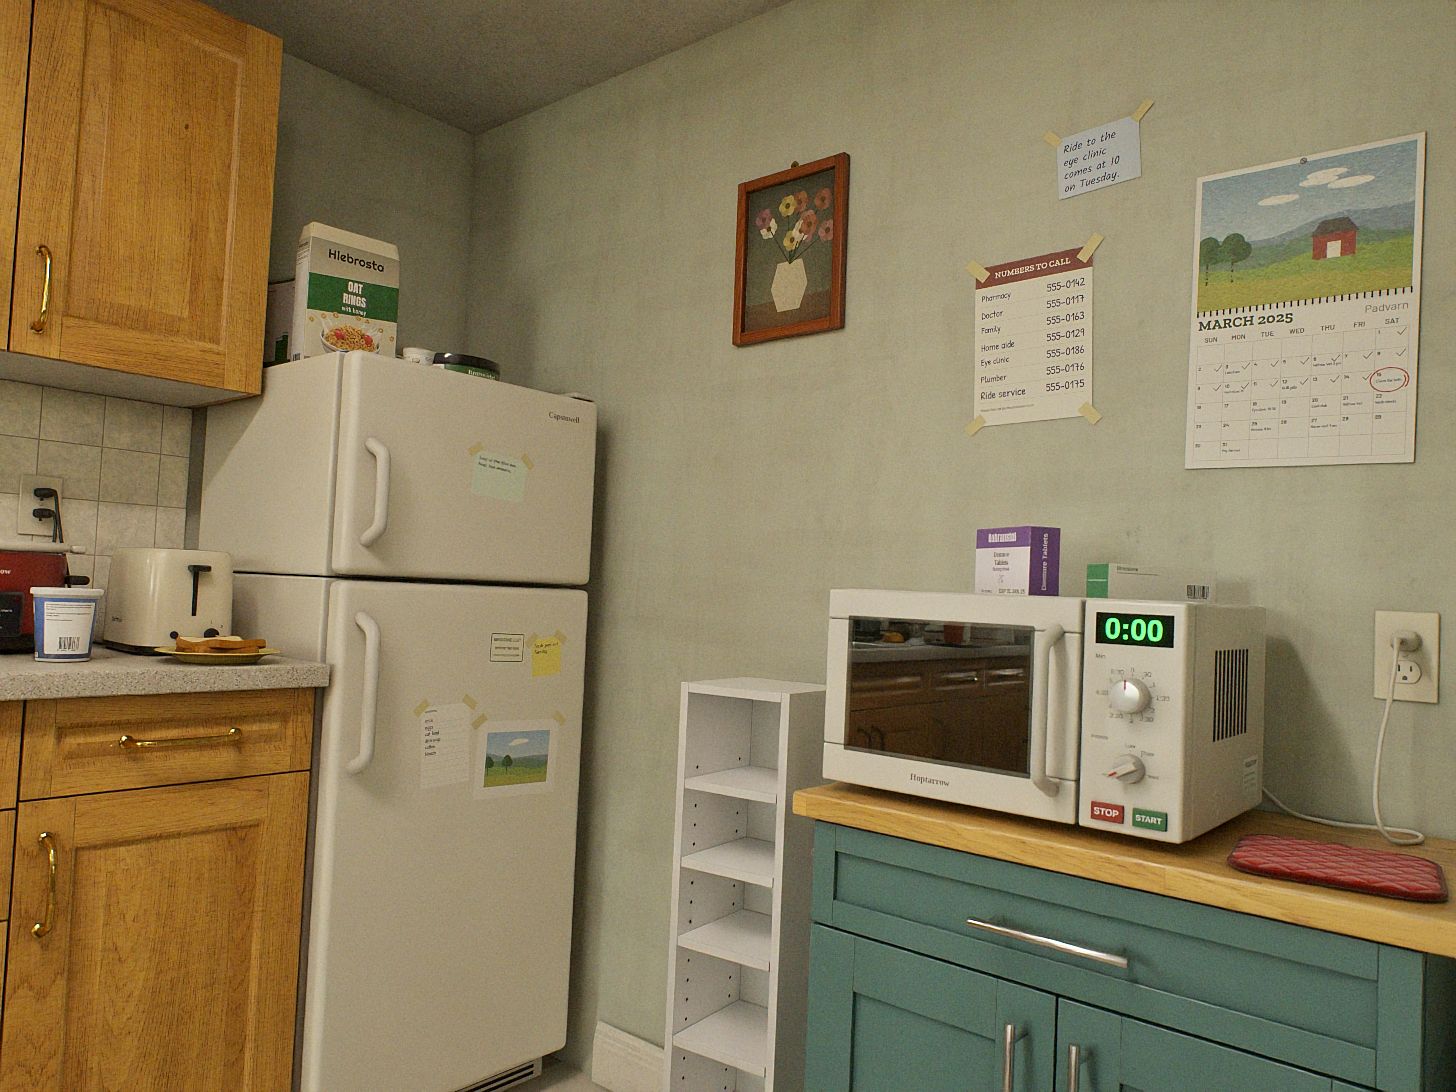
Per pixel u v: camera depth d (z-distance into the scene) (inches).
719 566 81.16
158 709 61.38
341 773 68.86
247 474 78.88
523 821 80.61
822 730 65.49
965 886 48.14
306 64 92.54
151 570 68.68
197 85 73.36
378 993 71.11
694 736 66.98
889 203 72.78
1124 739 44.60
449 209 104.17
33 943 56.56
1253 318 56.59
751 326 80.09
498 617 78.60
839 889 52.65
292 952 67.83
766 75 80.98
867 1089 50.90
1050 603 47.12
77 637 61.79
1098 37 63.51
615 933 86.30
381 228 98.38
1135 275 61.16
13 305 64.94
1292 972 39.19
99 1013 59.13
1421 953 36.37
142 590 68.71
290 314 83.25
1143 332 60.65
